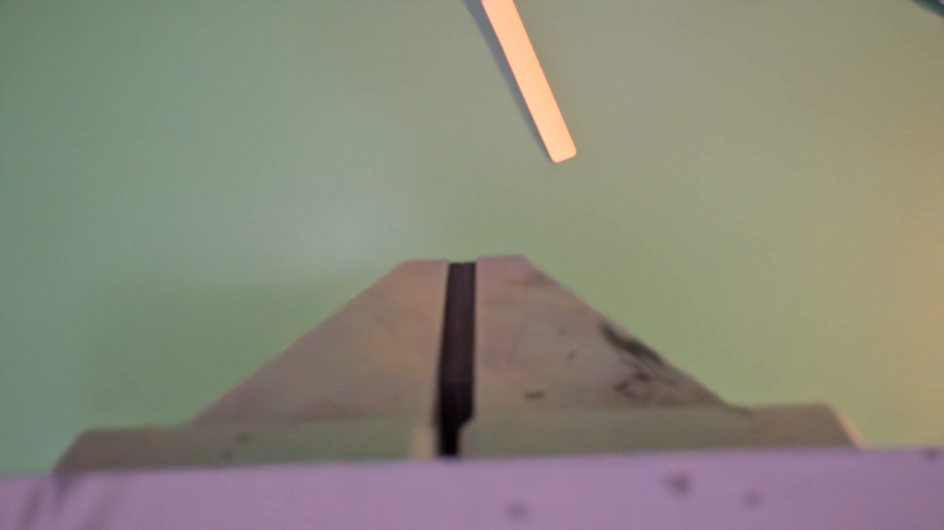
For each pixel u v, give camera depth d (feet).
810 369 0.965
